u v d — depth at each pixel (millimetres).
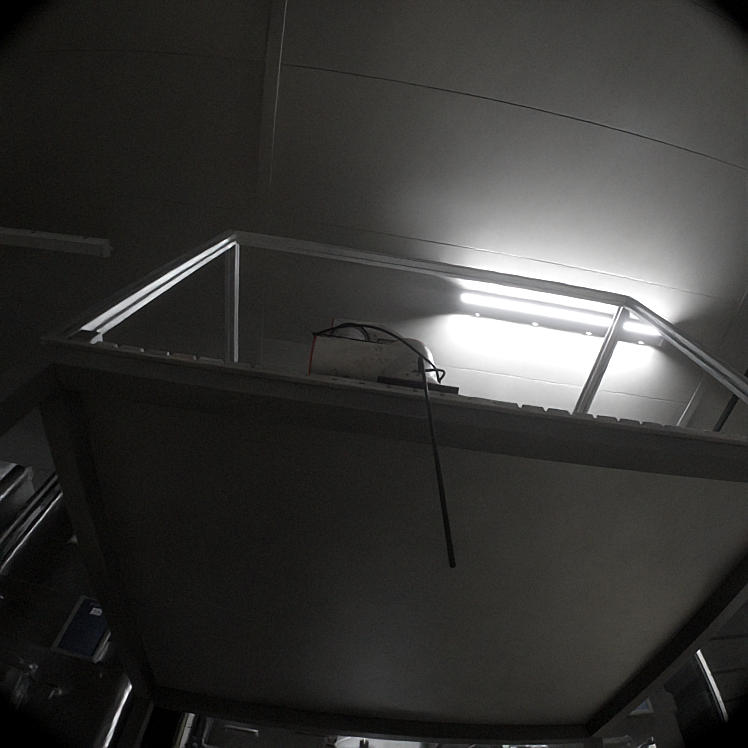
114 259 2763
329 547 873
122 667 1489
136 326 2986
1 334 3045
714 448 705
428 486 788
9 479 2194
